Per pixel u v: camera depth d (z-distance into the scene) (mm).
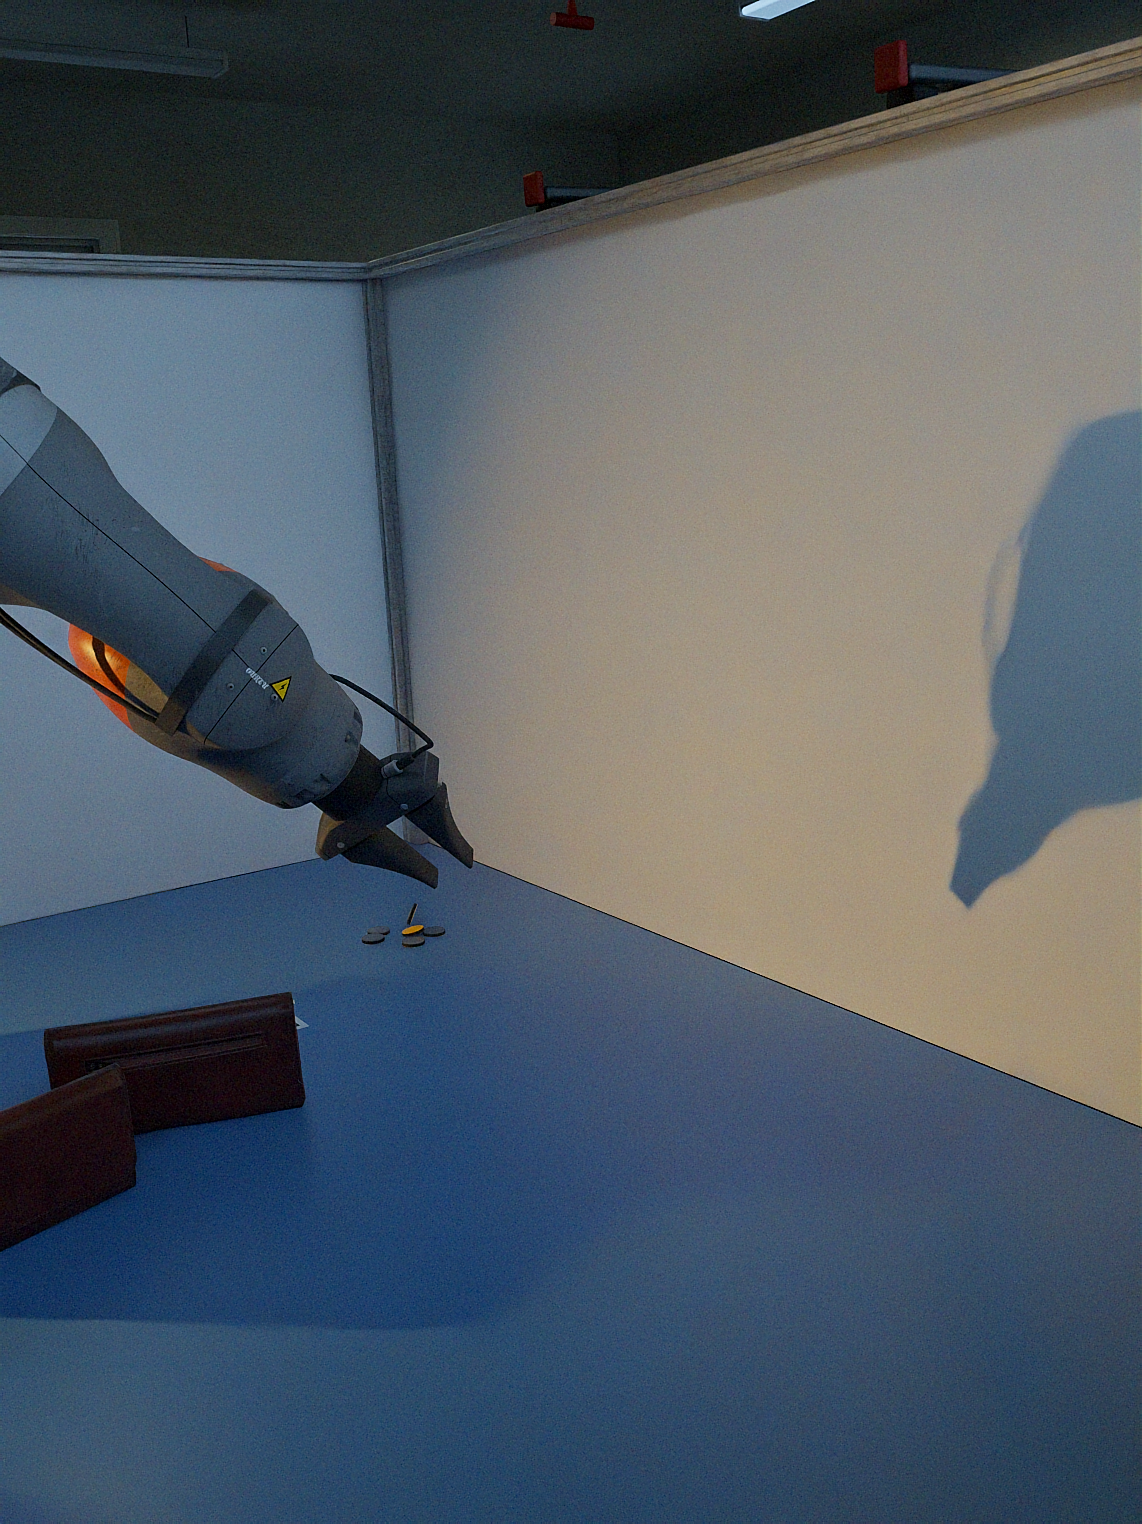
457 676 1833
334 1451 771
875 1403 788
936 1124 1102
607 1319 876
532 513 1629
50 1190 1003
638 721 1526
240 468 1780
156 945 1603
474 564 1753
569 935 1570
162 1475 759
